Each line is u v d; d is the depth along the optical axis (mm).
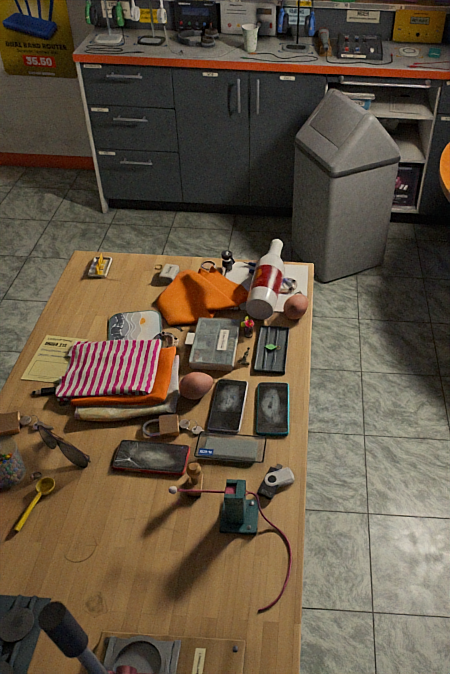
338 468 2367
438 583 2047
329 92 2922
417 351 2847
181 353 1568
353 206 2962
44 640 1056
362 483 2321
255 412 1434
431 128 3222
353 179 2863
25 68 3596
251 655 1048
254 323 1659
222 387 1476
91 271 1797
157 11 3071
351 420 2540
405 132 3577
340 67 3005
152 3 3238
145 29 3324
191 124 3250
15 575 1137
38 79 3637
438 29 3220
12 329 2879
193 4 3203
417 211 3532
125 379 1456
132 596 1115
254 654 1049
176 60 3023
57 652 1043
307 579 2044
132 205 3648
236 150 3330
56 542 1187
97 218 3579
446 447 2453
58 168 3992
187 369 1528
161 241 3429
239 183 3454
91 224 3532
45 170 3968
